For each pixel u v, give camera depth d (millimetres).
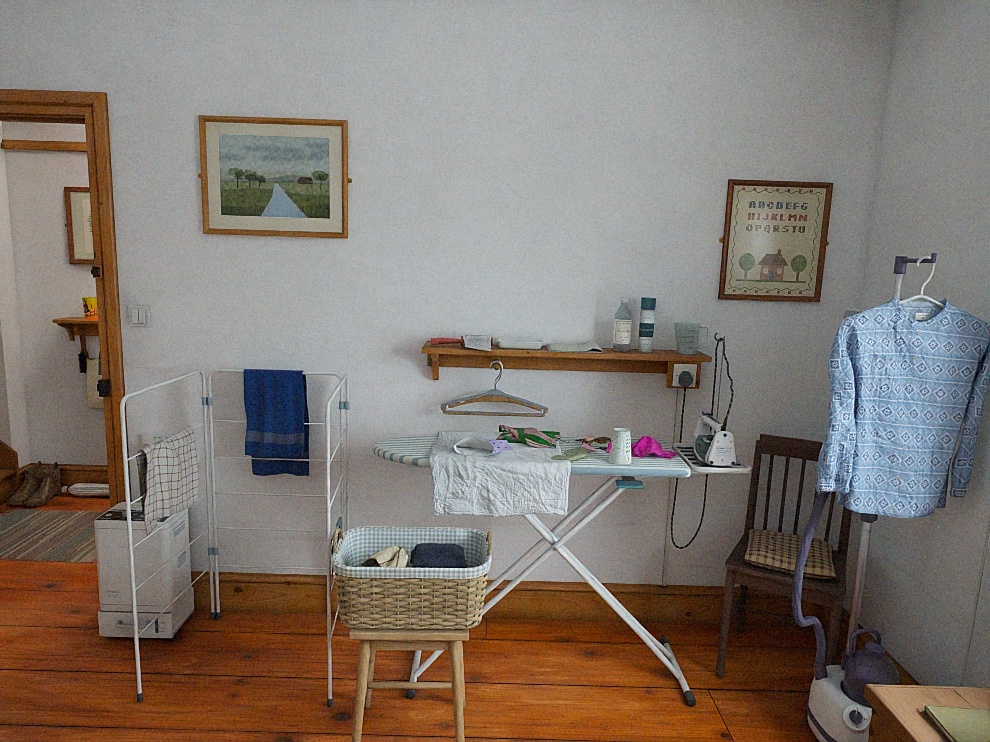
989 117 2032
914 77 2401
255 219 2640
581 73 2557
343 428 2700
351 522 2857
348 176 2619
